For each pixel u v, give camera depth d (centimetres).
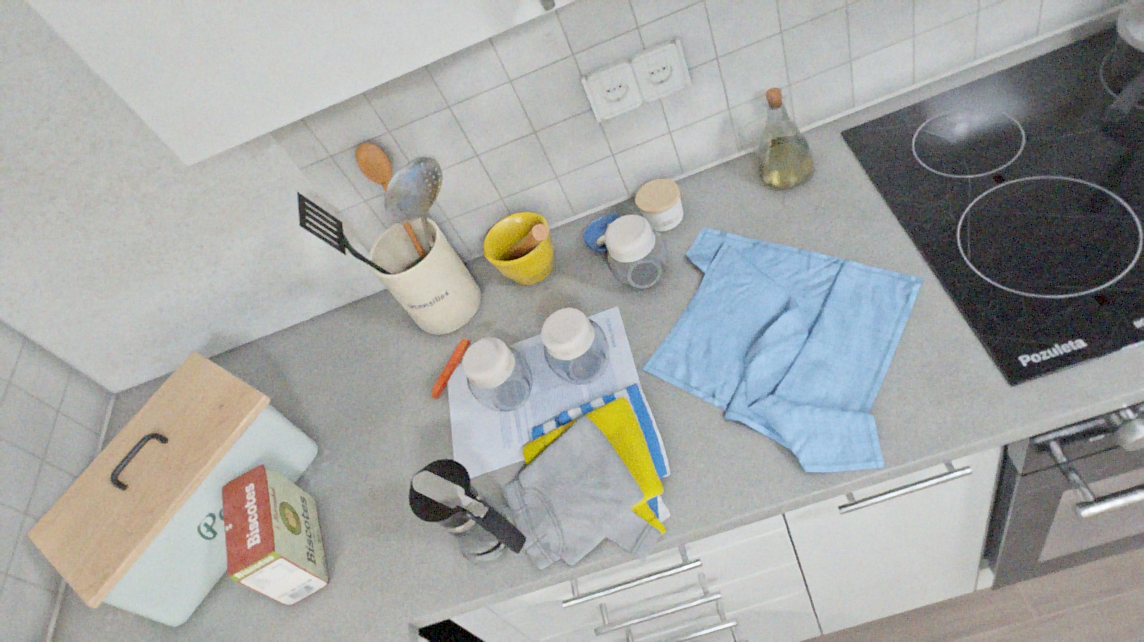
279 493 108.5
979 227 107.0
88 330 137.5
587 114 120.6
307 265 135.0
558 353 107.2
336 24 70.0
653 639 136.6
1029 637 153.7
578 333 106.1
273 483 108.4
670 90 118.8
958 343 98.7
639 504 98.8
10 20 96.5
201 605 114.1
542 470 105.6
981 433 91.1
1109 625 150.5
